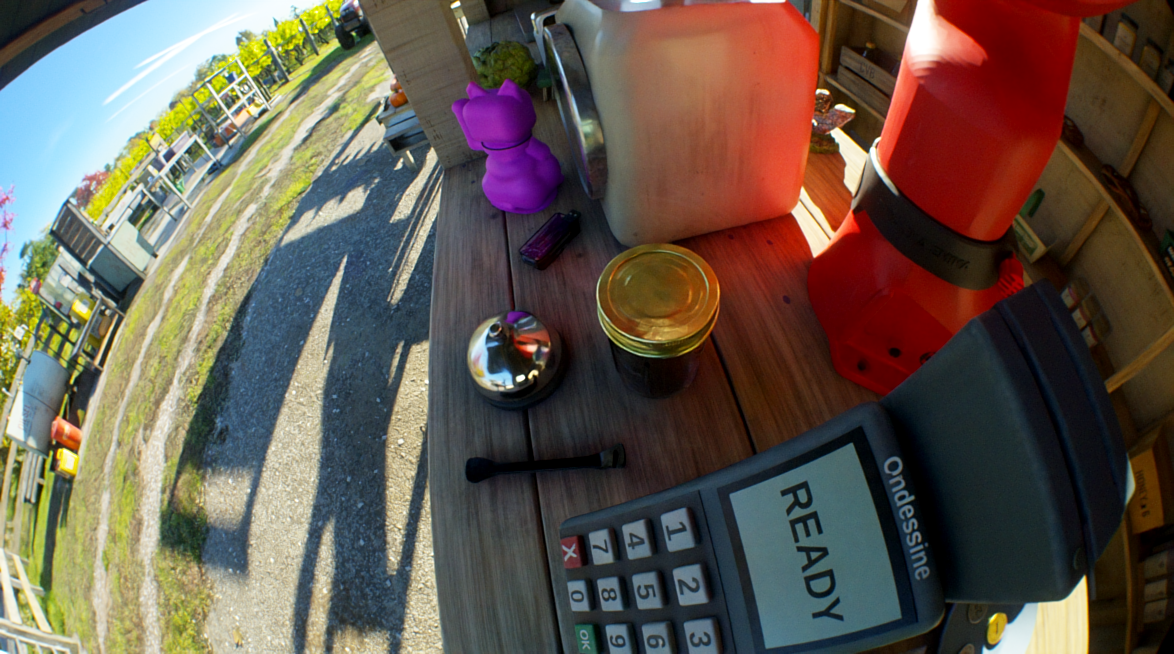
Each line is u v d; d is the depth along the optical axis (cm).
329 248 210.8
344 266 195.7
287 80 800.8
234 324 198.1
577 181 44.1
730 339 29.1
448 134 48.9
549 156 39.4
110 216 469.6
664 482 24.5
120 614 89.3
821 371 25.6
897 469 8.2
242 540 116.3
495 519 25.6
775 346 27.8
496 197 42.2
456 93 44.0
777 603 9.5
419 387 140.8
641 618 13.3
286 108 548.6
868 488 8.7
